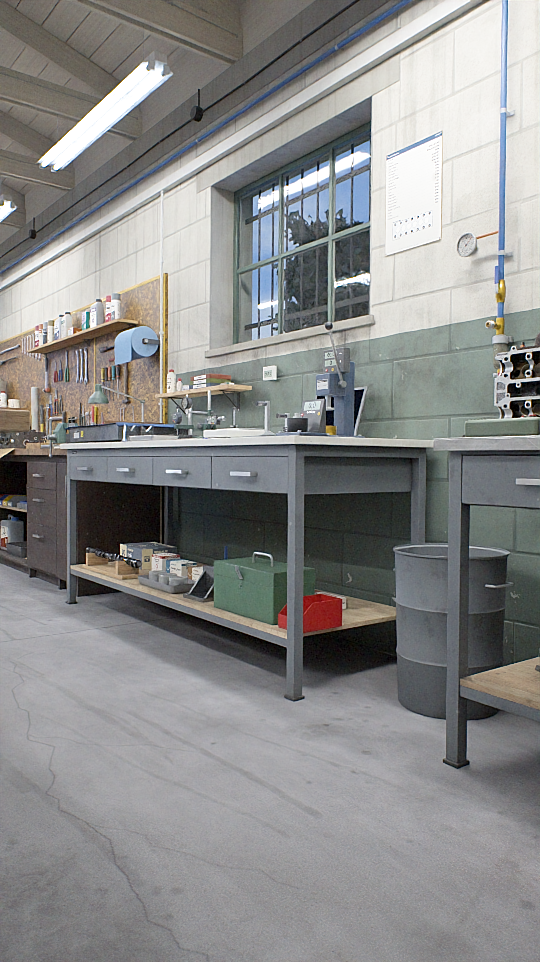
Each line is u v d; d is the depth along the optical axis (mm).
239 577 2758
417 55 2915
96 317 5159
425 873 1427
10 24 4373
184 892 1358
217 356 4113
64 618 3681
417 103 2916
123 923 1266
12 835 1559
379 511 3098
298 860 1470
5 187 6689
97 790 1773
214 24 3809
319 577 3415
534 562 2505
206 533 4218
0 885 1376
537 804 1719
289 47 3569
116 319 4779
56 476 4474
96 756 1976
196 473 2941
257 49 3784
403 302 2983
